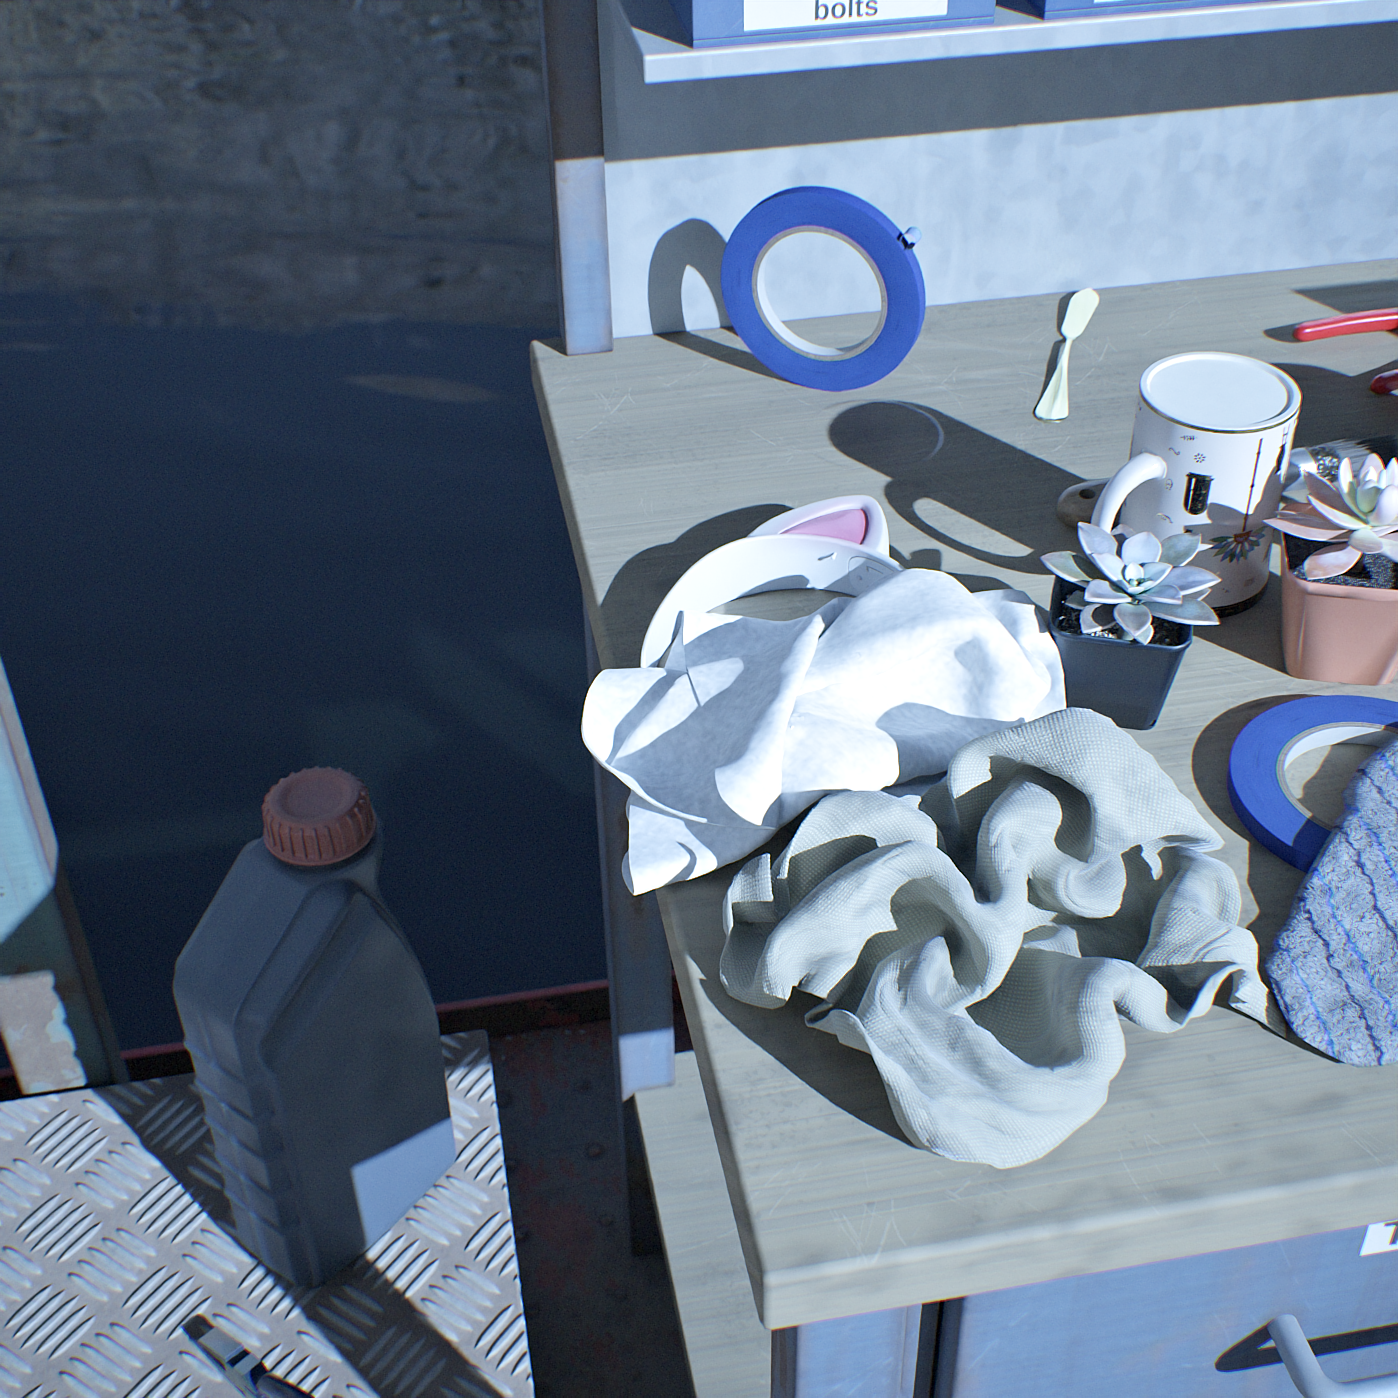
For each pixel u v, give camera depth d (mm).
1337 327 1165
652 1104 1525
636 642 939
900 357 1098
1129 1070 721
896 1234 665
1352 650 888
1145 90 1153
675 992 1881
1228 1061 724
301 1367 1255
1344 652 890
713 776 822
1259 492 907
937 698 861
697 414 1114
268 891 1151
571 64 1060
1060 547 999
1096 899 756
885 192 1163
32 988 1386
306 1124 1203
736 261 1106
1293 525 880
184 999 1155
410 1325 1278
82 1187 1372
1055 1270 679
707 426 1103
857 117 1130
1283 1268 740
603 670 960
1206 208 1211
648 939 1431
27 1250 1330
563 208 1111
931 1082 683
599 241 1128
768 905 755
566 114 1077
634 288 1171
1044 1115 686
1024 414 1108
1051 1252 672
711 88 1102
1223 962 713
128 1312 1290
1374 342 1170
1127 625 821
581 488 1052
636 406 1122
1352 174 1215
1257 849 816
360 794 1159
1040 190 1181
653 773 844
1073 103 1150
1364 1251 743
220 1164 1261
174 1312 1289
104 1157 1392
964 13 923
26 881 1324
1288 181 1210
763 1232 666
